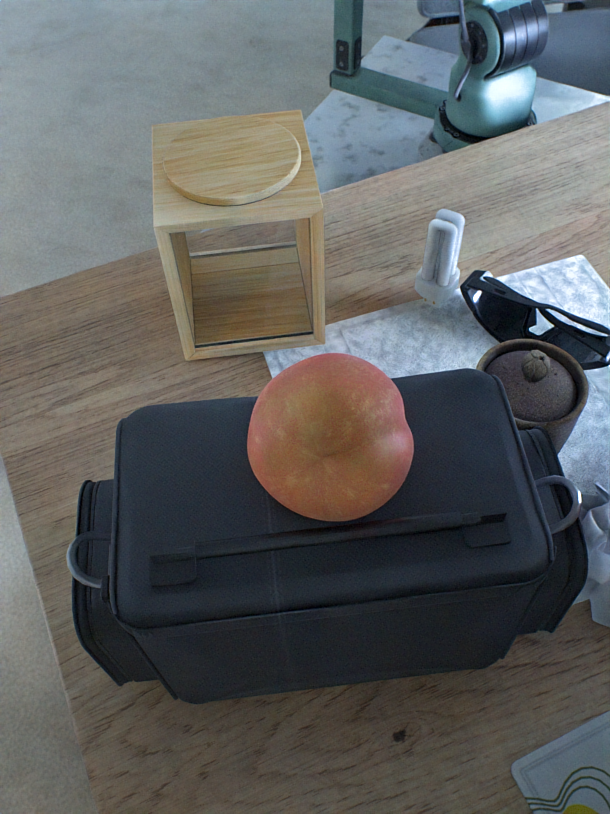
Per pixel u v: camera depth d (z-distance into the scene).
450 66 1.292
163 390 0.688
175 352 0.714
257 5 2.524
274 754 0.510
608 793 0.490
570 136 0.889
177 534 0.407
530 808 0.488
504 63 0.922
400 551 0.395
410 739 0.514
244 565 0.395
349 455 0.351
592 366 0.653
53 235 1.899
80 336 0.728
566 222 0.804
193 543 0.401
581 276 0.753
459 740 0.513
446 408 0.441
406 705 0.527
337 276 0.766
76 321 0.739
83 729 0.522
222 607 0.386
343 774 0.502
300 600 0.387
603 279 0.755
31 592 1.359
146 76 2.297
